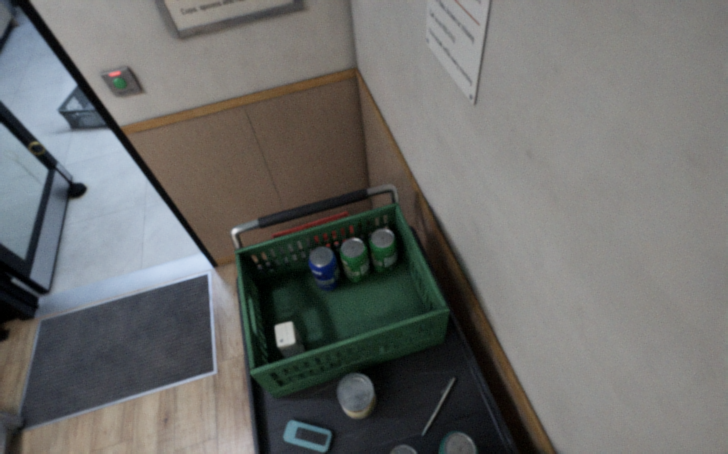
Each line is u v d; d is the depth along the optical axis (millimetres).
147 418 1793
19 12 4615
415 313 981
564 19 415
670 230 361
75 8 1167
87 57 1273
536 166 541
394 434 846
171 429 1755
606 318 486
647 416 463
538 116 506
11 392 1930
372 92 1409
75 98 3194
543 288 615
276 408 901
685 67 307
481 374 876
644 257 400
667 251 371
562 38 426
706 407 377
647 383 447
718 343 345
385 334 805
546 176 525
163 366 1924
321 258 960
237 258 934
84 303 2185
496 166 654
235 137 1632
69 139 3079
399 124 1174
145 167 1632
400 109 1119
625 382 484
